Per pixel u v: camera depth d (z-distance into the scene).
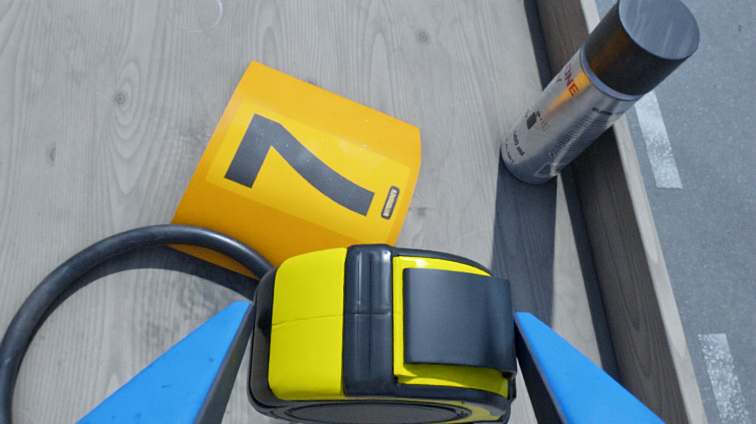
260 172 0.552
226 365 0.152
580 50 0.536
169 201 0.571
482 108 0.690
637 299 0.580
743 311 1.668
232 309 0.180
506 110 0.696
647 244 0.573
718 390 1.561
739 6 2.132
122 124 0.588
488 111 0.690
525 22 0.752
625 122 0.622
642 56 0.476
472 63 0.710
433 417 0.194
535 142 0.611
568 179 0.680
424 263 0.174
